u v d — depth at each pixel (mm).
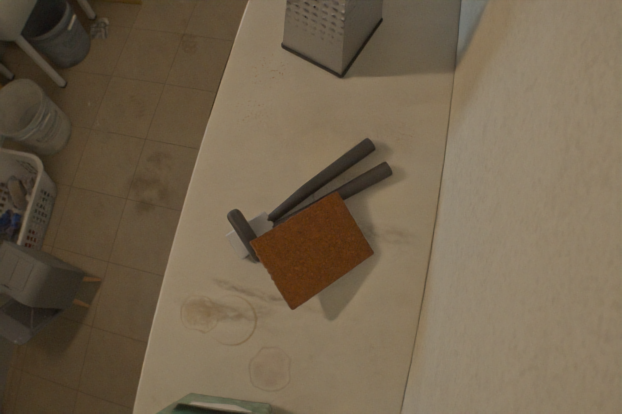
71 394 1973
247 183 516
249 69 552
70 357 2018
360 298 485
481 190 364
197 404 398
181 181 2243
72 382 1988
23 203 2081
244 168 520
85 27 2476
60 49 2219
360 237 488
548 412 184
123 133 2305
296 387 461
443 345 373
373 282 490
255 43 561
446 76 552
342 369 467
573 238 202
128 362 2021
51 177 2243
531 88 290
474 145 410
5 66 2416
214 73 2393
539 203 248
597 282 173
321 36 495
